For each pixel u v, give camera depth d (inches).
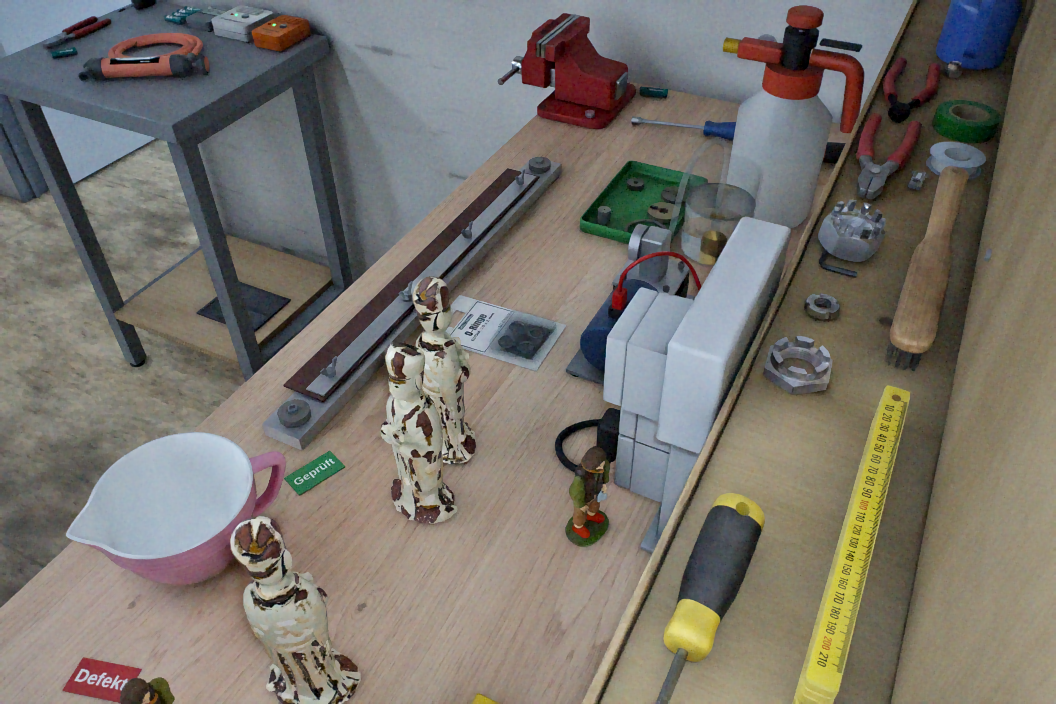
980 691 10.29
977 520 13.71
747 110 44.27
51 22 109.55
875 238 28.21
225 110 65.59
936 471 20.13
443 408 33.10
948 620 13.40
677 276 39.92
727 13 57.00
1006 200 24.05
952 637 12.73
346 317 41.66
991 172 33.12
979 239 29.70
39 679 27.80
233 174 91.78
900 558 19.93
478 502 33.06
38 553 73.52
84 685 27.57
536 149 54.14
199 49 70.01
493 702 26.51
